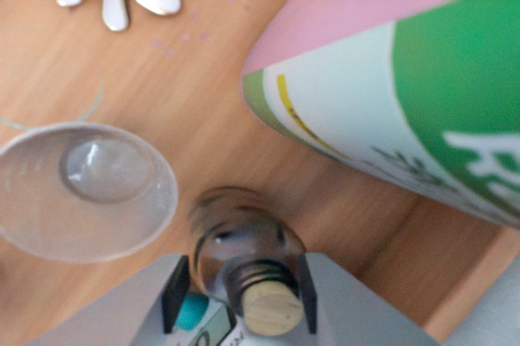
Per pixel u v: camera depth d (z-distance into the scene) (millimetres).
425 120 53
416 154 63
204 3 184
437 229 199
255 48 174
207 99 195
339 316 95
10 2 173
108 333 88
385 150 75
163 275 121
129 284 115
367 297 105
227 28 188
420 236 206
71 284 206
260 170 207
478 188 58
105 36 181
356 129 78
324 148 131
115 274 208
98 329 90
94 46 182
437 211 206
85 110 187
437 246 192
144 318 95
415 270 196
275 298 111
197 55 189
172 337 205
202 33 187
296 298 113
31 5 174
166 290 114
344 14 75
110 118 190
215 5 185
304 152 208
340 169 213
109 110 189
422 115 53
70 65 182
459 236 185
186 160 200
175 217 206
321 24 87
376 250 228
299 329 167
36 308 206
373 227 224
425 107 51
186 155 199
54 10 176
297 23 112
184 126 196
